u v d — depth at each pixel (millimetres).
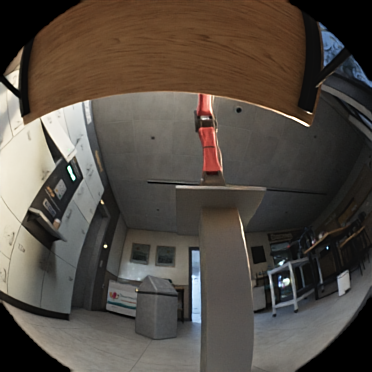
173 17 93
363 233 1146
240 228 353
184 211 415
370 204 1284
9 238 284
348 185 2434
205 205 395
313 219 4119
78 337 328
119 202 3312
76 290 1425
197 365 315
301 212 3685
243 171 2632
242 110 1826
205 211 391
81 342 279
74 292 1353
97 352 250
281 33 81
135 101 1753
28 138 451
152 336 870
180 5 70
